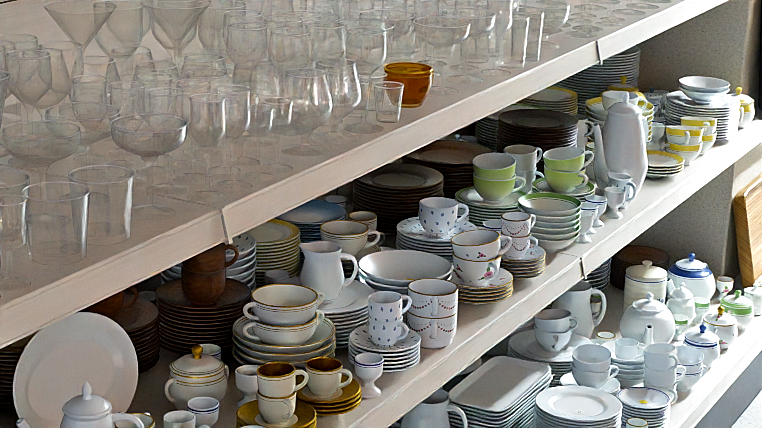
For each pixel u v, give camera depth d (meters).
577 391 3.728
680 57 4.601
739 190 4.699
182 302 2.808
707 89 4.275
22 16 2.611
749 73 4.584
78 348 2.512
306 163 2.355
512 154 3.764
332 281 2.872
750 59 4.568
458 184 3.714
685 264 4.545
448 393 3.530
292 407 2.461
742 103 4.439
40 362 2.438
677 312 4.384
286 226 3.187
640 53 4.652
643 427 3.672
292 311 2.677
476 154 3.796
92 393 2.516
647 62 4.649
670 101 4.338
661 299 4.419
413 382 2.767
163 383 2.717
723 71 4.553
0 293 1.818
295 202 2.296
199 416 2.484
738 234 4.644
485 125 4.114
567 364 3.962
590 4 3.652
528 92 2.981
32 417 2.390
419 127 2.619
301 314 2.686
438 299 2.859
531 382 3.760
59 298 1.863
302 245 2.899
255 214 2.209
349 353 2.796
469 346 2.950
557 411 3.624
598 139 3.744
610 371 3.863
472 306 3.107
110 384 2.553
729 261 4.733
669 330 4.215
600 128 4.106
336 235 3.079
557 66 3.100
